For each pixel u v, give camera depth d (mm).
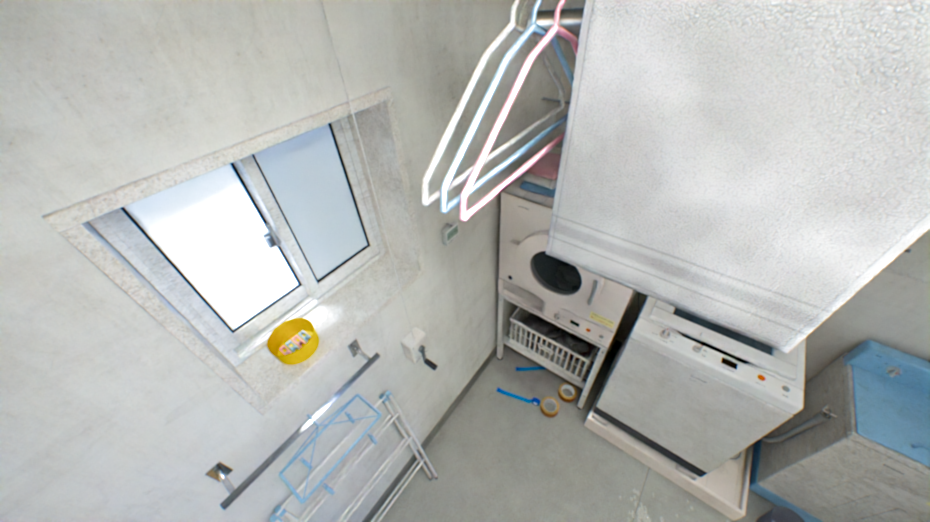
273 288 1033
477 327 1948
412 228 1099
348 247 1167
